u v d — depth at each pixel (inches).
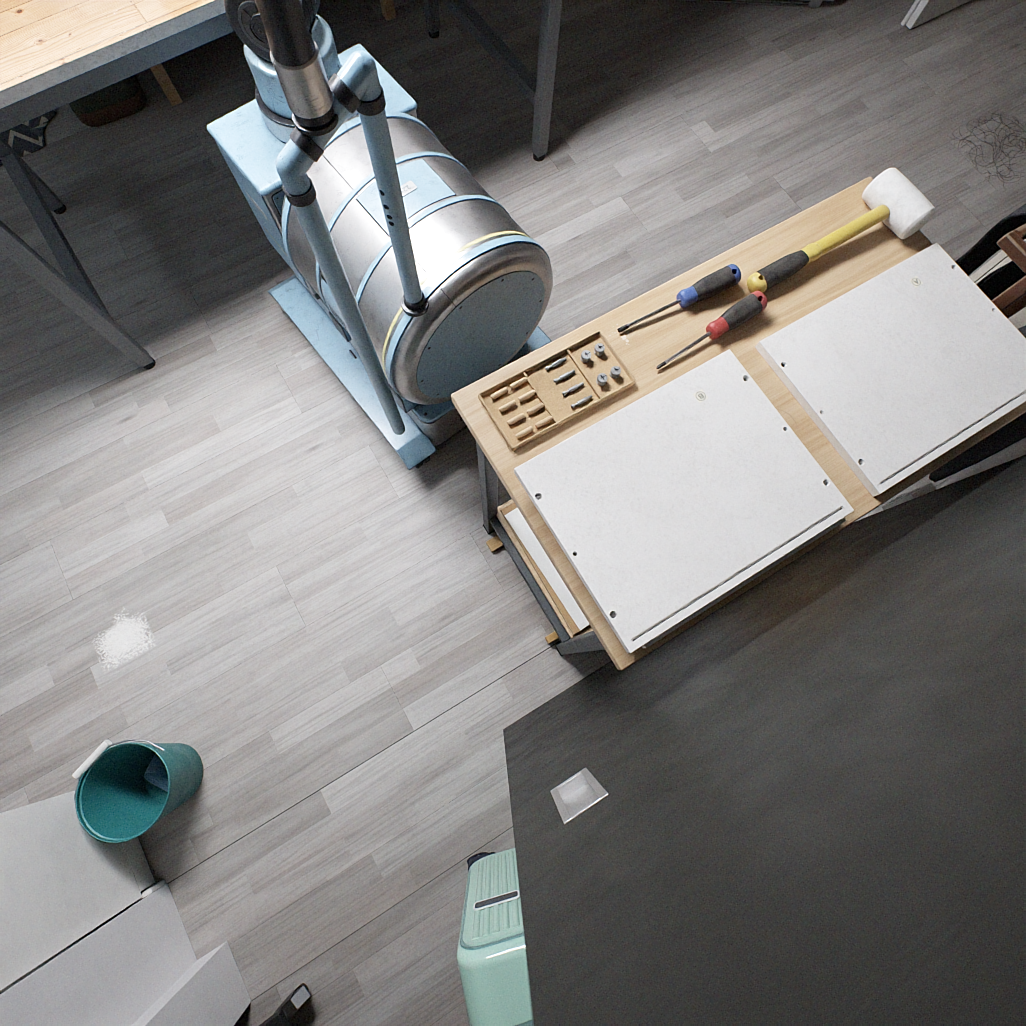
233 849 53.87
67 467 63.61
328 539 62.07
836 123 79.50
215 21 42.93
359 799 55.26
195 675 57.99
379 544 62.05
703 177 76.46
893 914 8.12
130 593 60.05
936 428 31.92
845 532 48.11
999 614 15.46
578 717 38.31
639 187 75.77
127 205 73.21
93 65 40.59
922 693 13.77
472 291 41.08
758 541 28.64
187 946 51.25
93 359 67.25
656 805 16.69
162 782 54.06
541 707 55.64
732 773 15.74
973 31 84.88
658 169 76.65
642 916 11.71
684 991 9.05
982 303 34.21
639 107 79.49
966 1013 6.29
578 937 12.37
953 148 78.76
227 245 71.92
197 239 72.06
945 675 13.96
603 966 10.88
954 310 34.03
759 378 33.23
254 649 58.80
